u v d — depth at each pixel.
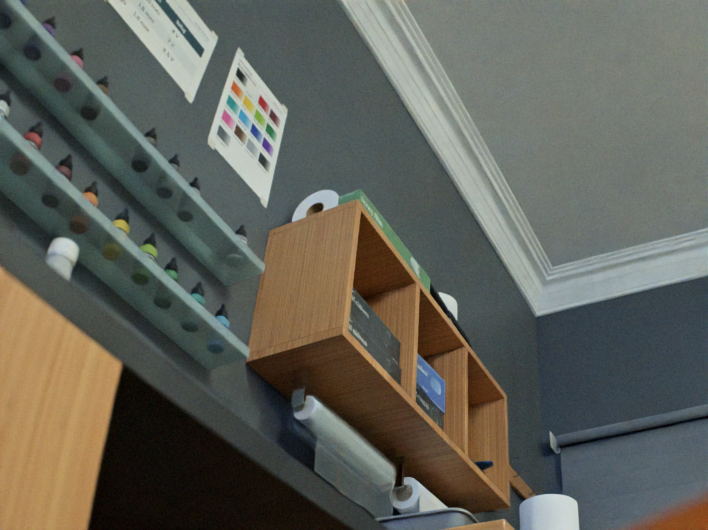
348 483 1.698
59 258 0.794
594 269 3.400
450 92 2.612
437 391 1.798
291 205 1.696
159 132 1.286
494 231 3.081
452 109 2.656
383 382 1.495
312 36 1.938
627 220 3.185
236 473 0.653
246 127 1.567
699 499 0.196
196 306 1.230
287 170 1.705
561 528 1.523
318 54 1.955
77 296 0.476
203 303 1.247
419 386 1.700
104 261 1.114
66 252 0.770
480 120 2.733
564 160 2.904
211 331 1.280
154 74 1.289
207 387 1.309
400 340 1.662
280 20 1.783
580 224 3.205
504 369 2.918
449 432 1.832
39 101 1.010
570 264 3.408
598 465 3.038
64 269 0.791
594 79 2.577
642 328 3.270
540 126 2.761
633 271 3.363
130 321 1.152
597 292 3.412
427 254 2.422
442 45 2.450
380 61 2.339
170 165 1.220
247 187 1.538
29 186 0.979
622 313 3.343
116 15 1.198
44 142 1.014
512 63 2.519
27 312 0.425
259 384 1.459
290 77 1.788
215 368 1.340
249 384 1.429
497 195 3.015
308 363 1.435
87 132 1.107
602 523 2.917
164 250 1.259
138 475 0.657
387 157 2.272
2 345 0.403
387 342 1.594
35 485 0.409
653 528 0.204
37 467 0.413
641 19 2.359
